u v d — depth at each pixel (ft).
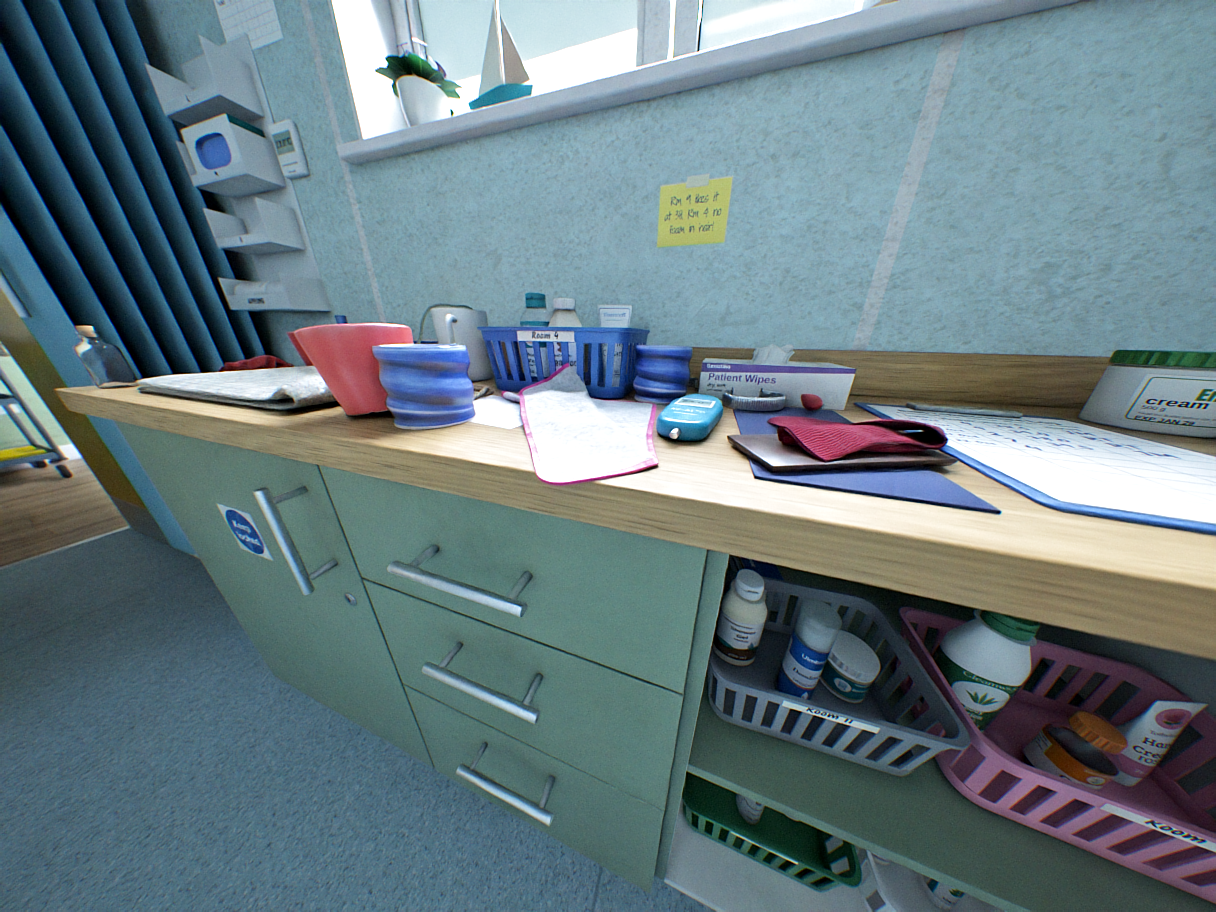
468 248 2.295
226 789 2.143
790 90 1.477
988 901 0.935
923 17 1.218
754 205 1.670
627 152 1.772
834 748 1.191
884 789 1.136
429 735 1.826
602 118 1.754
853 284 1.651
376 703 1.937
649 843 1.383
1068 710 1.357
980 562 0.474
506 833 1.973
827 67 1.414
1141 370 1.104
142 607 3.534
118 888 1.757
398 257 2.522
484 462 0.754
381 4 2.275
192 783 2.169
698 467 0.742
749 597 1.385
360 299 2.811
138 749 2.340
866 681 1.332
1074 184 1.304
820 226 1.612
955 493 0.618
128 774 2.208
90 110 2.313
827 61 1.407
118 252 2.542
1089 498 0.596
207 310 2.976
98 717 2.528
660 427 0.944
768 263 1.739
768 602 1.700
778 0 1.778
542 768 1.474
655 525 0.649
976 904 1.536
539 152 1.919
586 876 1.821
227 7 2.247
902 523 0.528
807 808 1.087
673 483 0.659
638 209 1.853
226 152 2.478
